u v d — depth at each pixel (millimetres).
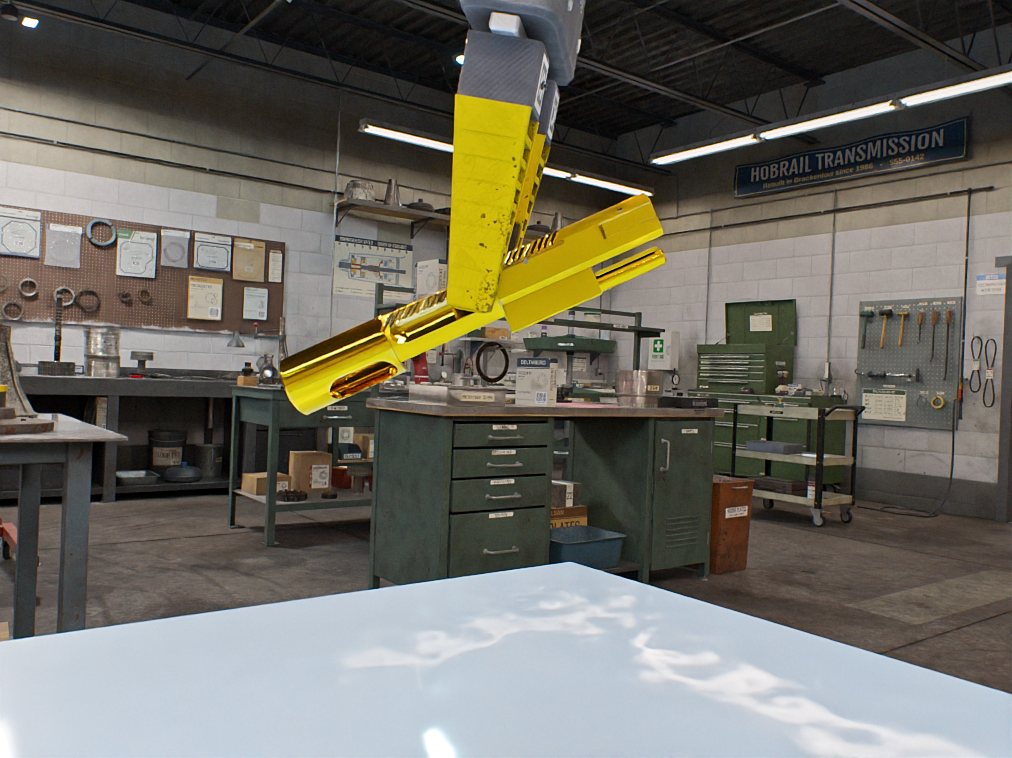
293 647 715
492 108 290
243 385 5202
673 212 9720
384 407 3696
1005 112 6883
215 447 6824
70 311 6777
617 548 4006
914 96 6116
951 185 7210
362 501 5137
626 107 9308
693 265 9457
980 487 6942
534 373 3718
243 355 7684
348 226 8290
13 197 6543
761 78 8426
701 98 7203
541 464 3648
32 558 2402
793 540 5608
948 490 6917
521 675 670
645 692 645
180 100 7289
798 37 7399
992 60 6980
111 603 3526
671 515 4169
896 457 7517
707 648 758
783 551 5220
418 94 8740
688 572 4536
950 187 7216
